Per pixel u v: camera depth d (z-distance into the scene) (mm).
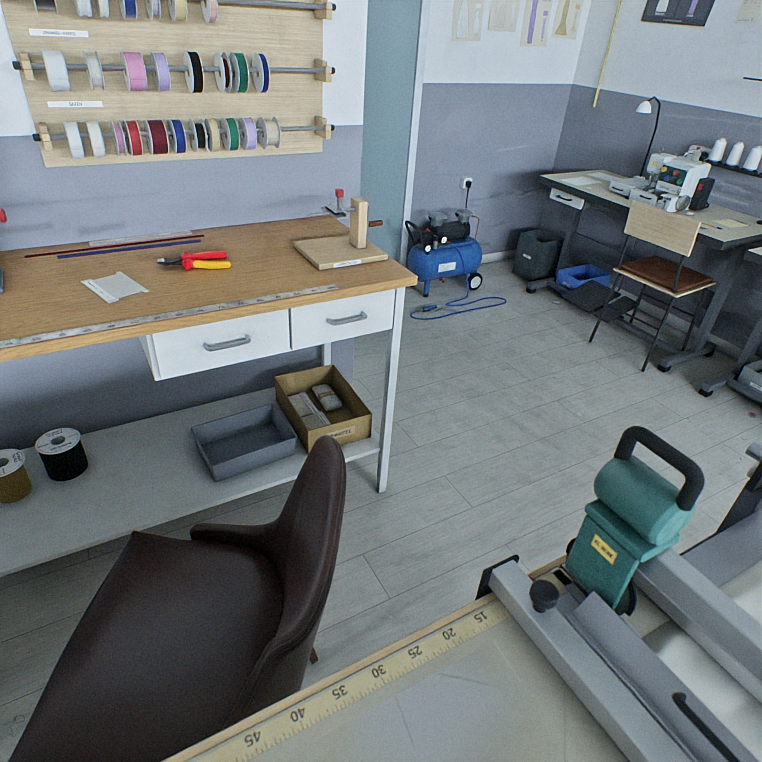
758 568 786
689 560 791
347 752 558
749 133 2795
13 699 1407
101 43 1406
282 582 1199
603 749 575
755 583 764
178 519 1923
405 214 3533
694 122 3017
